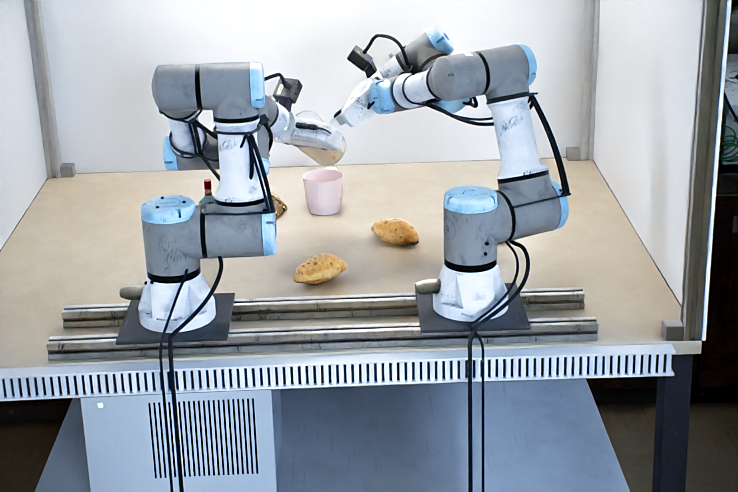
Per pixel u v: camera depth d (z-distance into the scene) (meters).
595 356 2.120
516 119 2.167
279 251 2.556
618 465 2.809
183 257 2.121
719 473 3.205
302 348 2.144
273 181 2.954
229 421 2.659
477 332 2.142
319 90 2.986
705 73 1.982
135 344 2.133
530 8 2.931
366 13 2.925
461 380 2.125
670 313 2.245
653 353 2.116
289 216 2.738
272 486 2.717
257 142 2.248
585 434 2.931
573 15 2.940
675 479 2.249
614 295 2.320
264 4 2.912
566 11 2.936
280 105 2.353
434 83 2.149
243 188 2.095
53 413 3.523
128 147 3.024
